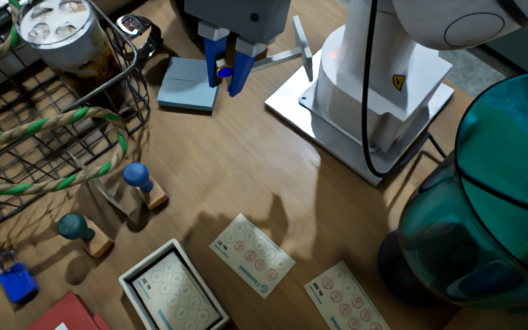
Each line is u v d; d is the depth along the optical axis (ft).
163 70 1.770
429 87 1.339
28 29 1.331
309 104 1.598
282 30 0.960
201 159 1.559
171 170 1.541
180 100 1.639
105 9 1.852
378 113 1.298
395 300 1.297
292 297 1.312
